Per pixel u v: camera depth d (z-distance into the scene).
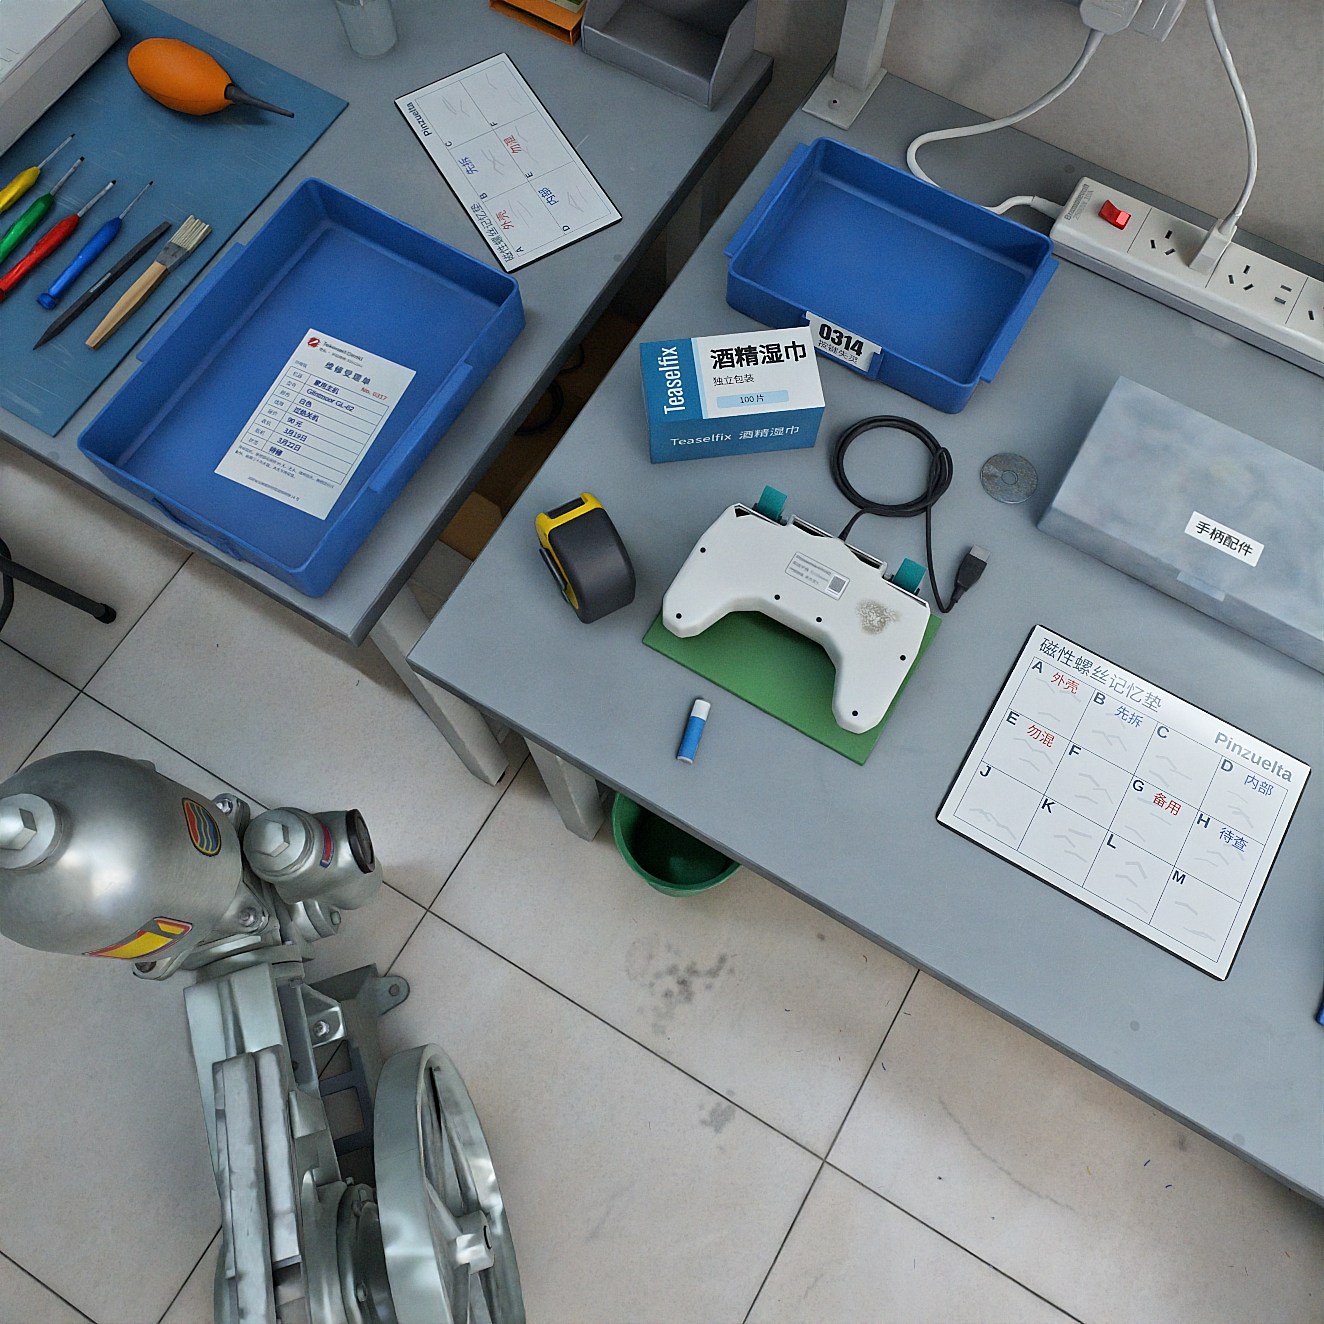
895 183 0.823
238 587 1.587
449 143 0.904
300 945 1.253
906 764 0.705
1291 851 0.687
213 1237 1.312
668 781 0.700
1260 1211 1.324
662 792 0.698
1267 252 0.838
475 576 0.747
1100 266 0.820
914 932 0.670
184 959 1.092
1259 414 0.791
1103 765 0.703
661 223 0.897
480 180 0.892
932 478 0.761
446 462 0.809
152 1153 1.341
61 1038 1.384
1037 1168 1.339
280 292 0.853
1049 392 0.796
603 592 0.689
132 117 0.911
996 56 0.849
